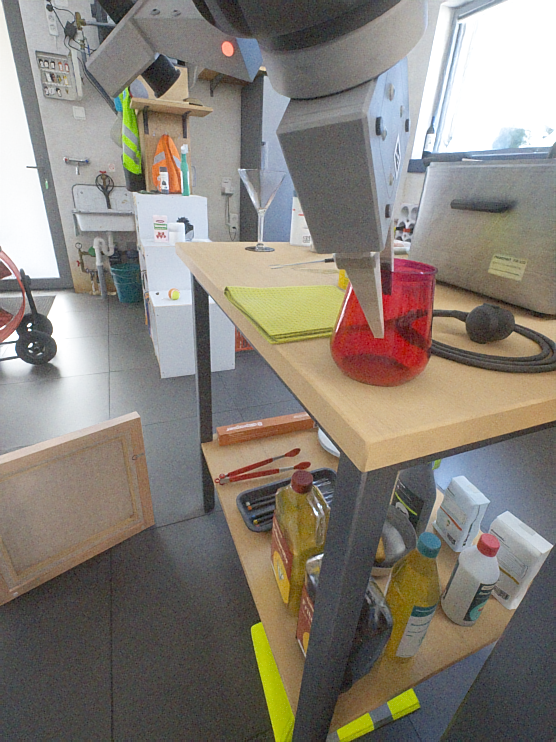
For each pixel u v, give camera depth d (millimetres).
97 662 876
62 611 973
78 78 2674
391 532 867
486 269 558
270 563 806
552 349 399
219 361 2220
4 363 2180
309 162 144
